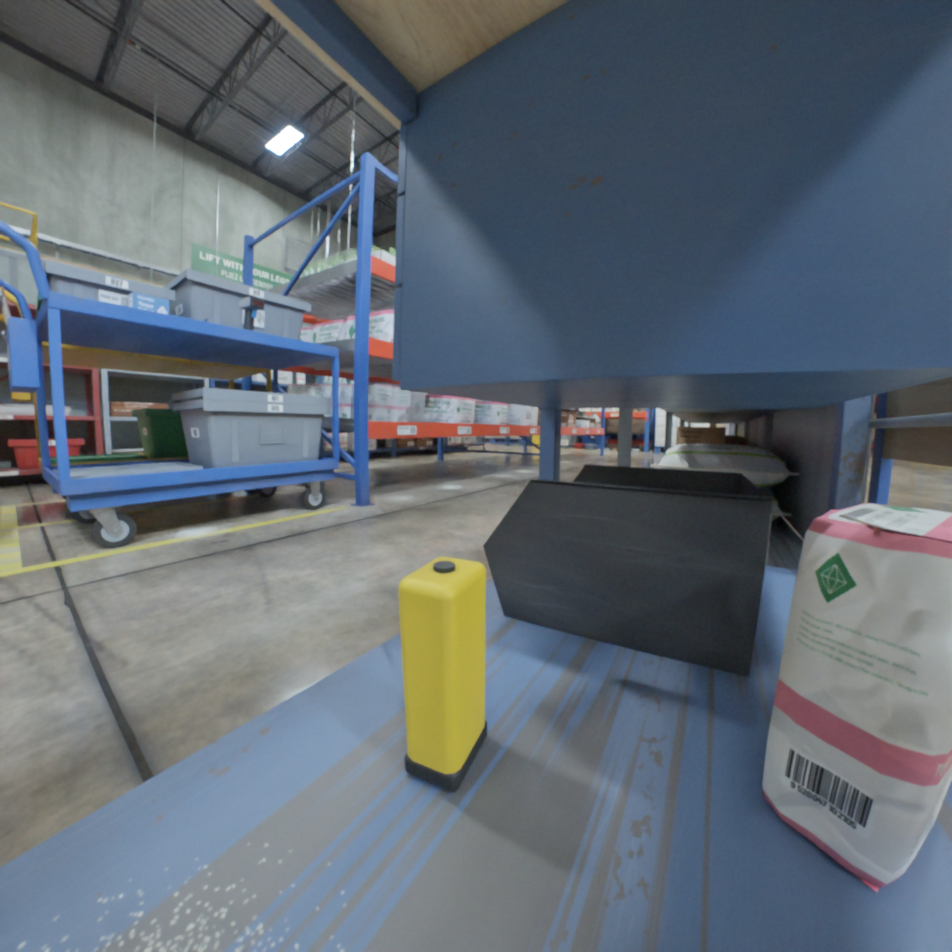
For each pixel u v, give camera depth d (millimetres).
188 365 1880
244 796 221
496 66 360
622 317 317
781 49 233
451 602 221
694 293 284
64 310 929
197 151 8848
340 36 322
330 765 252
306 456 1756
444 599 221
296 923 157
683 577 382
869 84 210
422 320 440
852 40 212
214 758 247
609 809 222
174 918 153
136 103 7623
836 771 178
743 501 348
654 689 343
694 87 266
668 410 1667
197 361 1825
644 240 301
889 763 158
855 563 178
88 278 1165
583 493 433
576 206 329
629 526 408
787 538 974
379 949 149
